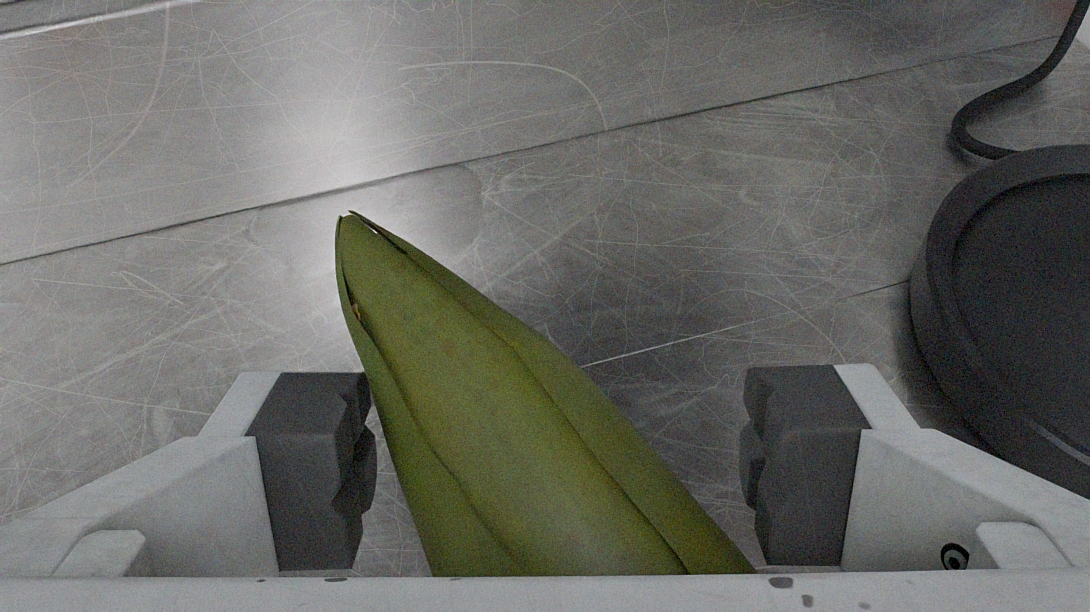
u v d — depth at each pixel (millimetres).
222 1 303
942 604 54
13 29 291
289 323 332
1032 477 79
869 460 88
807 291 334
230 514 88
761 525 99
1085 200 339
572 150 392
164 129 333
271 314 335
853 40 401
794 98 412
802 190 370
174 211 363
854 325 322
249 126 343
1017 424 271
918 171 376
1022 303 306
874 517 89
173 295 343
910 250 346
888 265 341
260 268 351
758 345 318
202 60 317
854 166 379
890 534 88
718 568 89
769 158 384
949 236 325
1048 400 280
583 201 370
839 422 90
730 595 55
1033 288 310
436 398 97
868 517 90
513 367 98
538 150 393
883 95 411
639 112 396
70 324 335
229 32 312
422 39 337
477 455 94
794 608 54
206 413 306
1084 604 53
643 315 329
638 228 359
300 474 92
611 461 93
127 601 55
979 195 339
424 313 102
